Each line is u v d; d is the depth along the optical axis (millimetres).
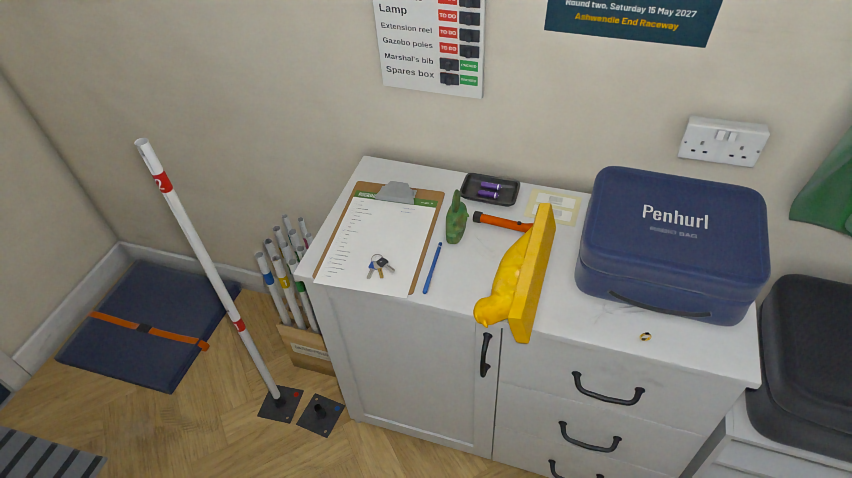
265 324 2163
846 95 1057
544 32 1139
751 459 1406
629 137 1253
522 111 1288
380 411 1723
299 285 1643
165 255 2283
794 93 1080
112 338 2121
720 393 1111
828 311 1270
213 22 1378
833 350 1211
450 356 1350
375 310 1303
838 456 1232
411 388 1542
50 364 2099
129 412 1954
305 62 1379
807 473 1380
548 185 1423
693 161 1248
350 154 1560
